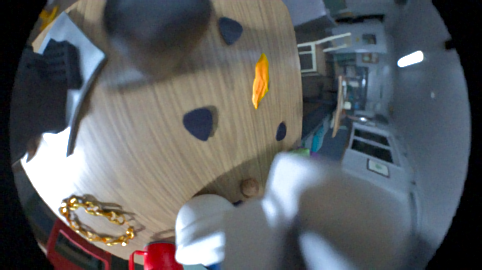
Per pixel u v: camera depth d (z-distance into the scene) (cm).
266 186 27.0
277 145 24.0
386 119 146.4
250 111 16.9
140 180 9.8
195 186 14.7
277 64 17.7
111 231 6.0
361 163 93.9
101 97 5.5
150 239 11.0
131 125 8.3
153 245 10.5
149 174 10.4
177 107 10.9
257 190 18.4
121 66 6.0
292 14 56.7
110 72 5.4
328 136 166.3
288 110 23.1
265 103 18.3
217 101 13.5
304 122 157.0
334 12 103.6
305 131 130.2
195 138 13.1
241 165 19.0
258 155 21.0
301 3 43.7
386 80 136.5
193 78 11.0
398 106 100.5
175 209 13.5
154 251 9.3
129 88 7.3
